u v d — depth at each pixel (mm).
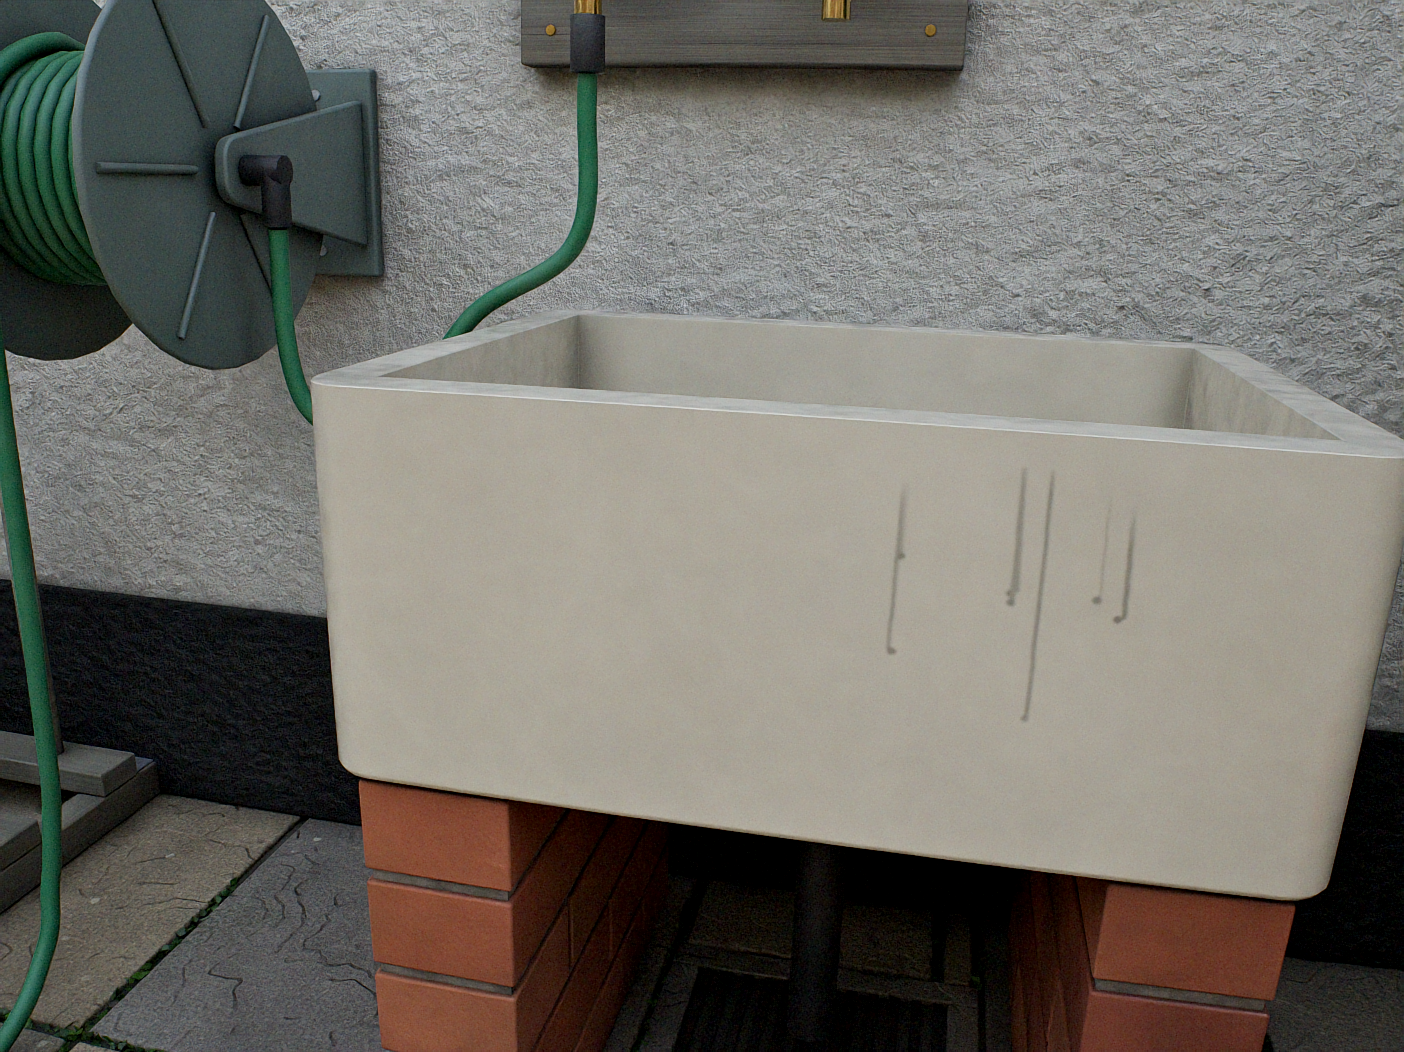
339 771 1295
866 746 616
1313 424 604
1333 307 956
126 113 790
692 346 1000
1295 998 1055
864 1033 1007
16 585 919
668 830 1167
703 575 608
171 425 1232
